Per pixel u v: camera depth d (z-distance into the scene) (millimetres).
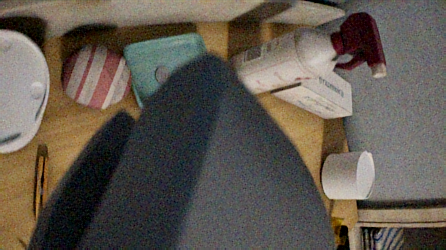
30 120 197
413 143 560
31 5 198
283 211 64
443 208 497
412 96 539
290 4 445
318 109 564
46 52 284
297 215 71
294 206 71
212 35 447
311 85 479
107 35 337
